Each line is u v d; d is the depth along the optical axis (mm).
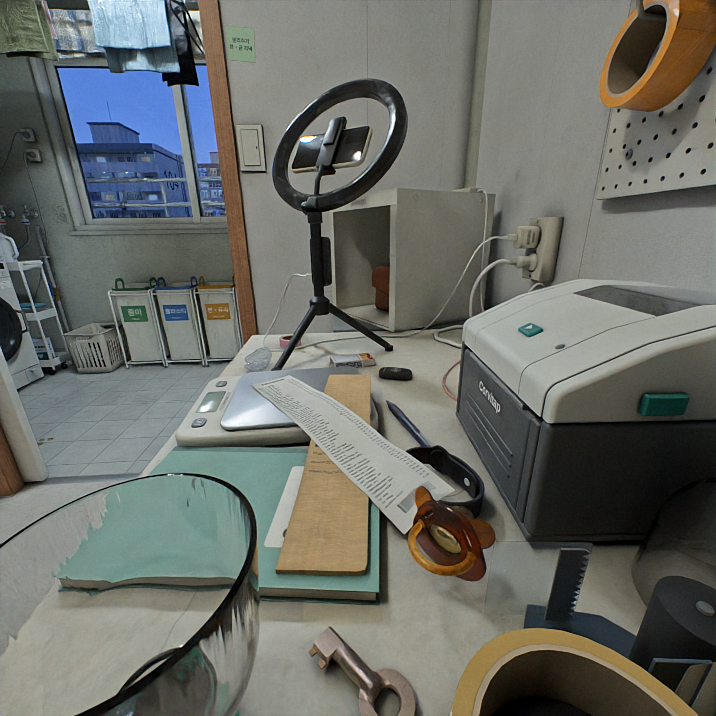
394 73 1011
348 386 448
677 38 350
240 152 1045
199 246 2708
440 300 850
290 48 976
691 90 391
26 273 2691
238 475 315
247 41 964
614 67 430
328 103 652
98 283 2750
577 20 592
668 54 358
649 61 441
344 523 256
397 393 499
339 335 789
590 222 579
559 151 651
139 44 1531
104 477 1480
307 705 170
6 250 2321
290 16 952
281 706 170
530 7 726
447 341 714
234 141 1036
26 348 2416
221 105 1000
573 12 601
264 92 1006
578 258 611
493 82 900
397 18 969
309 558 229
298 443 383
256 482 306
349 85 626
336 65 996
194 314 2589
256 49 972
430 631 201
